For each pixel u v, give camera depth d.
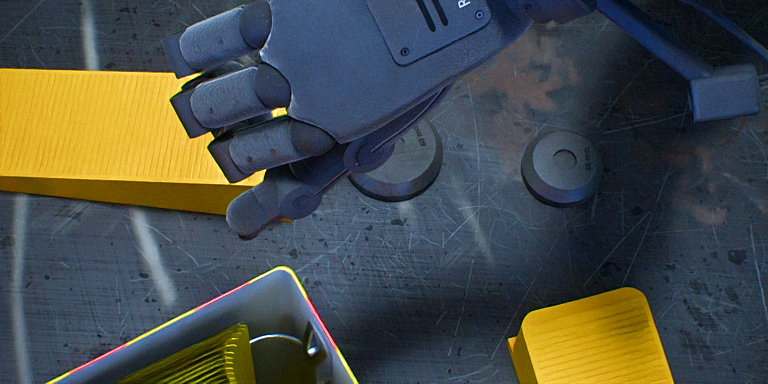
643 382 0.735
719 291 0.801
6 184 0.804
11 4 0.865
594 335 0.740
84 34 0.858
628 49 0.867
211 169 0.778
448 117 0.843
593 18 0.876
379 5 0.509
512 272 0.802
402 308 0.790
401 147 0.819
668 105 0.851
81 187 0.796
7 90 0.818
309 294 0.792
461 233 0.811
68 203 0.810
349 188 0.821
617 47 0.867
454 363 0.778
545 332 0.738
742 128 0.847
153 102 0.801
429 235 0.810
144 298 0.788
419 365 0.777
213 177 0.775
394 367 0.776
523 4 0.504
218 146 0.555
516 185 0.825
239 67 0.596
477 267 0.802
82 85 0.813
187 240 0.803
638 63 0.863
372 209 0.816
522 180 0.827
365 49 0.513
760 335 0.791
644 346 0.740
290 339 0.494
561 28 0.872
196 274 0.795
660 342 0.741
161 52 0.855
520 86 0.853
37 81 0.818
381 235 0.809
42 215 0.807
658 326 0.791
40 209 0.808
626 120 0.846
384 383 0.772
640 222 0.818
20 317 0.780
